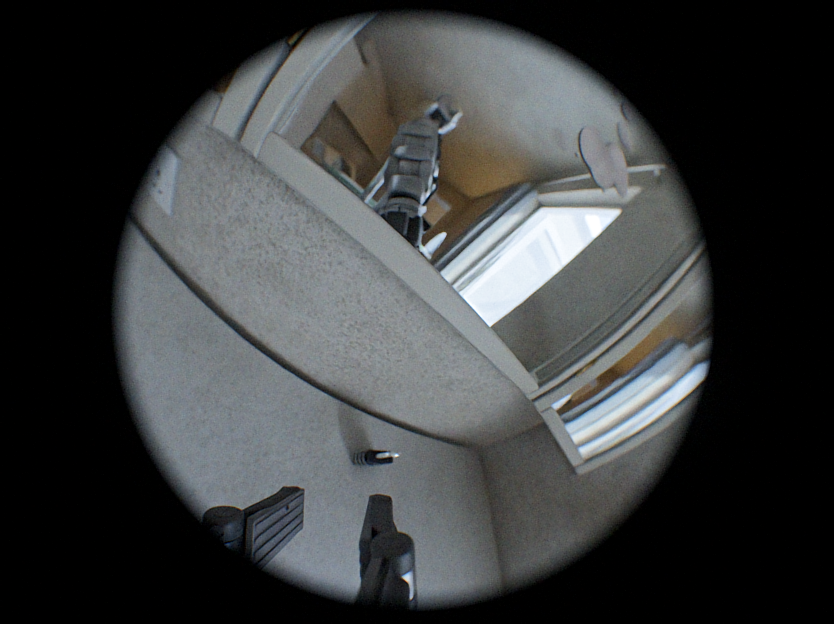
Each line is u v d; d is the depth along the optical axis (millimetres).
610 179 71
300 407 189
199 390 105
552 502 196
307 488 124
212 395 114
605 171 69
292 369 235
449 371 220
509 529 205
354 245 140
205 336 138
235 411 125
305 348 207
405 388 242
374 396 258
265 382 174
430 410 279
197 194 98
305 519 97
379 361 213
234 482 80
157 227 106
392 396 256
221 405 116
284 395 183
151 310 89
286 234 132
